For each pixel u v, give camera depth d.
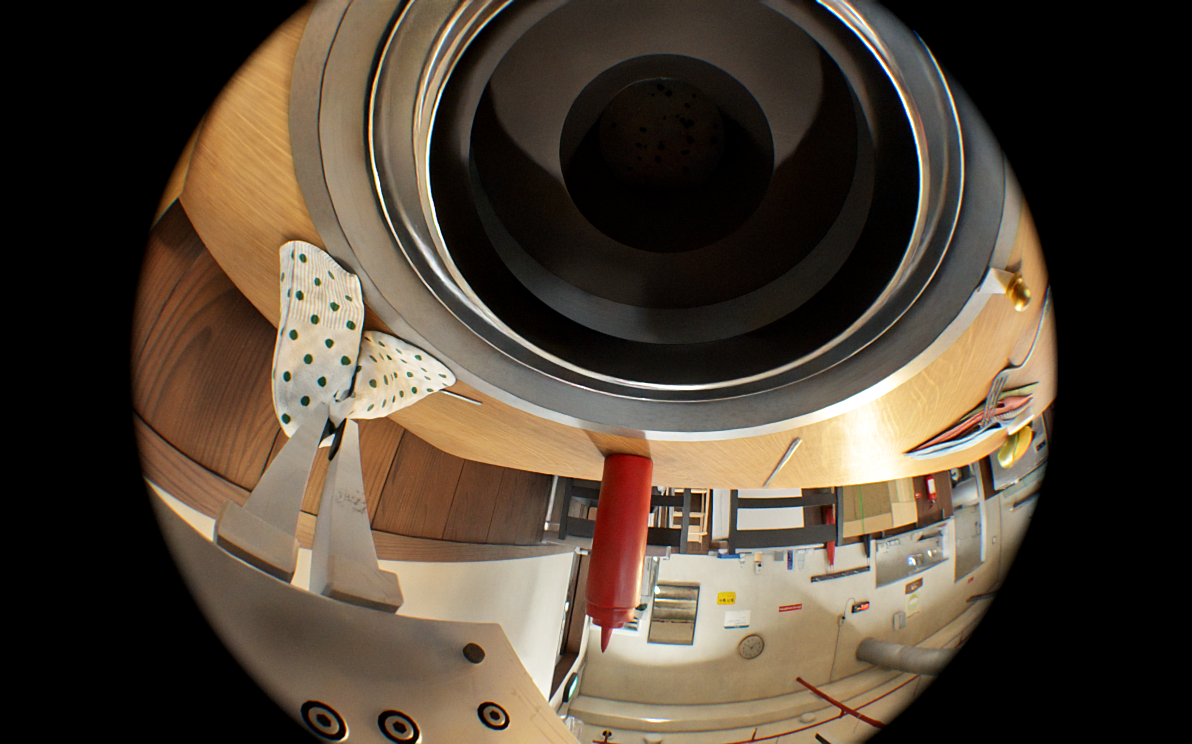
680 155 0.274
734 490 0.799
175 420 0.070
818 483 0.343
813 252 0.198
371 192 0.101
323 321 0.117
